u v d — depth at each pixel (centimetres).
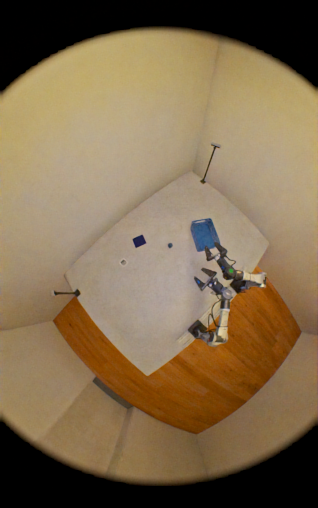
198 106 65.4
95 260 115.8
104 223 121.8
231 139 84.6
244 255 116.0
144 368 92.7
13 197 36.2
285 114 26.9
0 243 41.3
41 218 61.9
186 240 119.5
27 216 51.5
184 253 116.8
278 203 95.0
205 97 56.8
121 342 98.8
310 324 122.0
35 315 117.0
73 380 106.9
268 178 86.4
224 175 128.1
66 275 112.4
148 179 118.1
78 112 30.3
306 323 132.4
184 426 114.5
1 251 44.2
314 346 96.5
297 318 154.1
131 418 101.8
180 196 130.9
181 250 117.4
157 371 154.0
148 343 98.9
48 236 76.4
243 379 141.8
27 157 29.3
